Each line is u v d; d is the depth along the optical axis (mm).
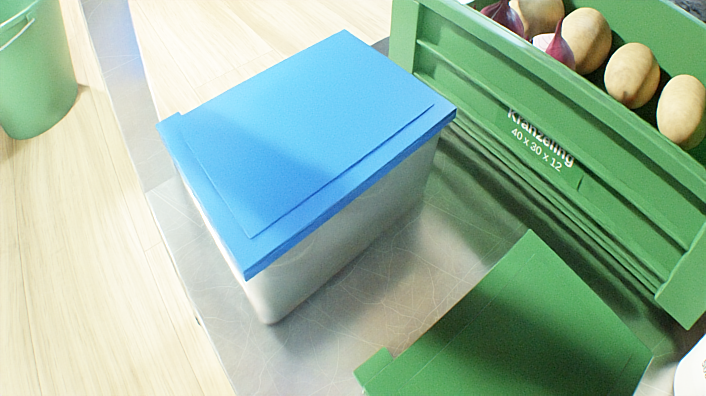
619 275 313
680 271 253
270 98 340
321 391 271
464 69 398
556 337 216
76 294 589
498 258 337
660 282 282
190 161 296
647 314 284
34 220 688
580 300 230
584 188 329
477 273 328
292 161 292
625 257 309
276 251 248
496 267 253
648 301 291
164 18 1198
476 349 216
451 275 329
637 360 199
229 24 1148
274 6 1210
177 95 933
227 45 1071
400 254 345
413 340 294
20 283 595
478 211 372
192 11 1216
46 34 781
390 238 356
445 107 330
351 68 366
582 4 515
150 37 1124
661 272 272
